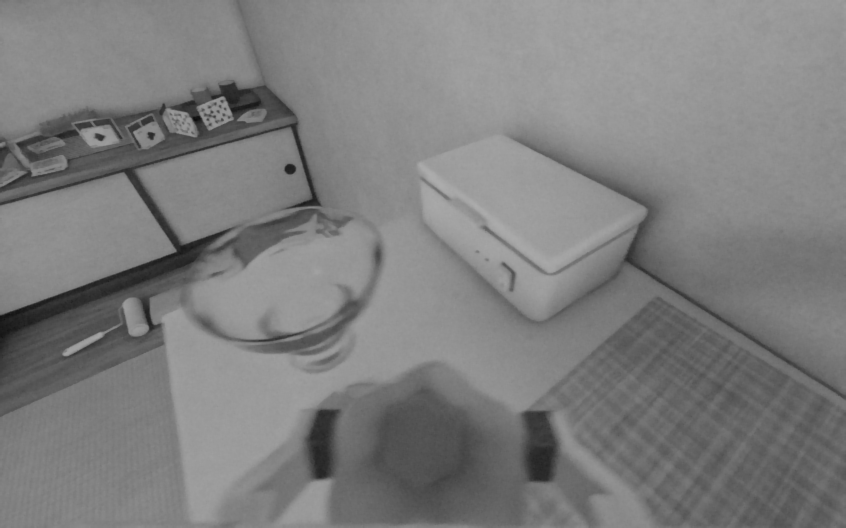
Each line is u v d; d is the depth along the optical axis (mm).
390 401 145
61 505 947
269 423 297
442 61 561
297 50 1144
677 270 375
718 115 293
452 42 525
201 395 318
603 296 379
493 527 92
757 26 254
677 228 358
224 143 1426
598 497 105
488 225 350
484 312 370
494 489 136
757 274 315
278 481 115
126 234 1428
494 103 502
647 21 309
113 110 1540
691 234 349
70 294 1437
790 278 296
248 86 1760
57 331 1364
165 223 1514
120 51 1456
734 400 294
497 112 504
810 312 294
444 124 624
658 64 315
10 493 973
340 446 124
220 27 1584
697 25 282
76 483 984
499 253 353
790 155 266
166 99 1616
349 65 857
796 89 250
